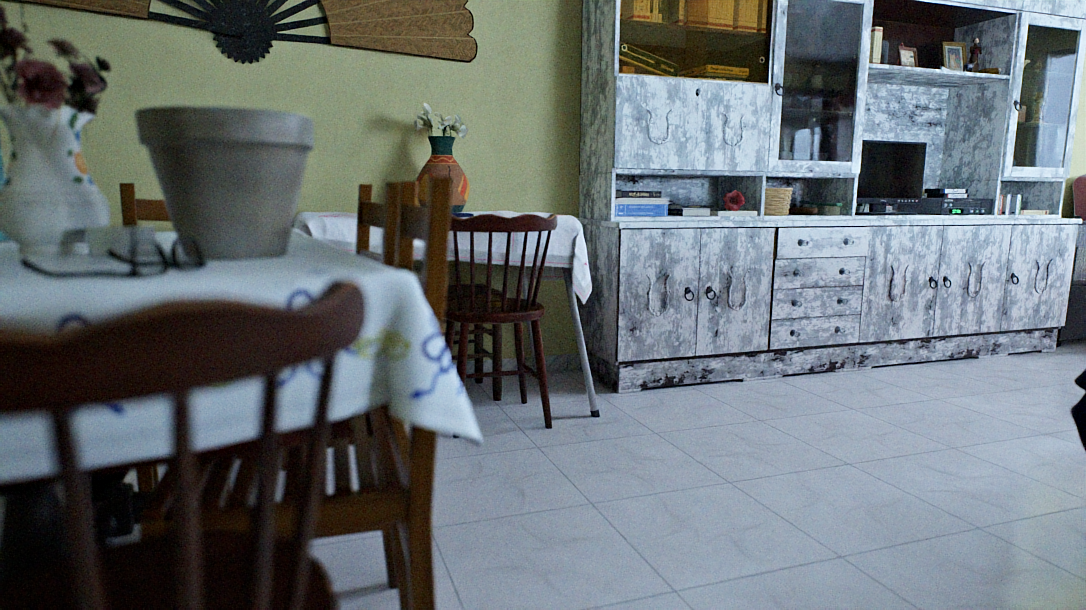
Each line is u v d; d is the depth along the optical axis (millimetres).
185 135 928
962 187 3801
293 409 782
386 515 950
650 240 2875
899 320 3399
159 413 715
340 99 2828
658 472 2123
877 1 3280
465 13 2908
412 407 815
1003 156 3585
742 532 1749
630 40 3132
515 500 1922
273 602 691
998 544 1698
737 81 3008
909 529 1771
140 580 729
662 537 1720
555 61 3103
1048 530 1772
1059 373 3358
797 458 2245
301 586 617
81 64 1061
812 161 3176
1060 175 3725
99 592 450
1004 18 3536
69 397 386
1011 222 3537
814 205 3563
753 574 1555
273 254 1048
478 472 2113
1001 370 3408
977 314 3571
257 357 456
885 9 3419
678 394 2956
